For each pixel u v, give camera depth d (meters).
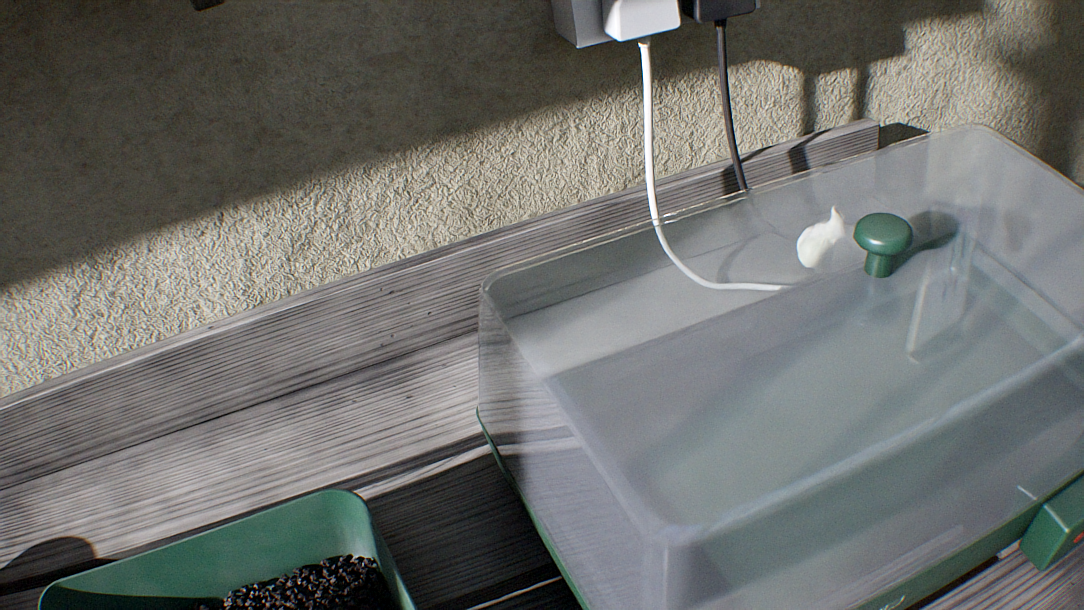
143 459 0.664
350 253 0.678
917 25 0.741
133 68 0.517
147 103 0.537
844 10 0.700
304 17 0.544
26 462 0.640
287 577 0.547
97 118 0.528
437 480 0.618
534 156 0.685
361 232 0.670
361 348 0.703
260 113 0.576
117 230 0.586
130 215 0.583
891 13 0.721
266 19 0.534
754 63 0.704
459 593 0.542
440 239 0.703
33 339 0.610
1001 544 0.476
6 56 0.468
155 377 0.642
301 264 0.667
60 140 0.525
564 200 0.724
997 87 0.837
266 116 0.579
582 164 0.707
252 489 0.629
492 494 0.603
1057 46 0.834
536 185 0.704
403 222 0.679
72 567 0.583
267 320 0.651
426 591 0.546
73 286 0.598
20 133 0.508
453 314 0.717
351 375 0.715
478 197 0.690
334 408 0.687
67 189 0.550
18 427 0.616
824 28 0.706
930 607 0.483
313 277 0.679
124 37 0.501
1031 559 0.477
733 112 0.730
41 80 0.492
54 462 0.653
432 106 0.624
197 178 0.588
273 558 0.544
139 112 0.539
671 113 0.707
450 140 0.648
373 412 0.679
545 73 0.640
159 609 0.529
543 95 0.652
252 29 0.535
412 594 0.545
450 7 0.578
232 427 0.683
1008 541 0.480
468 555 0.565
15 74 0.480
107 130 0.537
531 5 0.600
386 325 0.698
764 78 0.718
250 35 0.537
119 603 0.515
